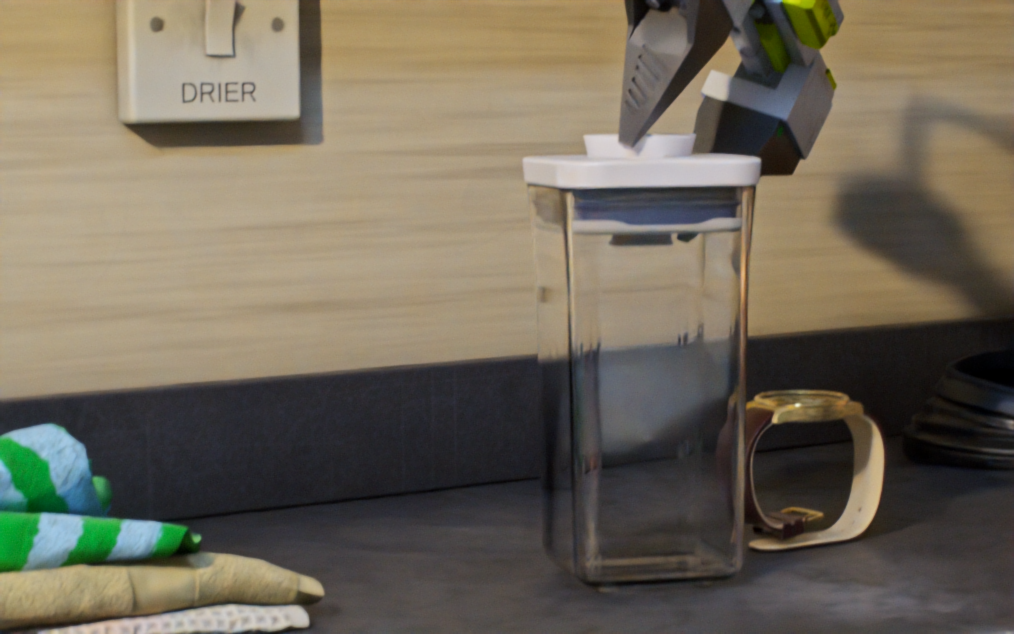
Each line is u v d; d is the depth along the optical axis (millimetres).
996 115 1413
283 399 1144
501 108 1220
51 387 1096
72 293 1098
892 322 1378
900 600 931
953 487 1190
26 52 1077
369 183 1181
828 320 1351
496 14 1215
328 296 1173
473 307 1219
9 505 854
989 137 1411
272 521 1116
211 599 879
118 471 1099
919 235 1385
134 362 1118
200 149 1129
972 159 1405
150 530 857
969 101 1400
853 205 1356
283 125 1152
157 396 1108
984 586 955
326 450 1159
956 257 1403
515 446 1220
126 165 1109
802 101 1020
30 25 1078
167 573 865
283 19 1130
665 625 894
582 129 1249
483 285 1222
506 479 1218
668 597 943
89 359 1105
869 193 1362
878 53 1358
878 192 1365
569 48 1241
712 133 1020
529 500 1167
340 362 1179
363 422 1170
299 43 1137
